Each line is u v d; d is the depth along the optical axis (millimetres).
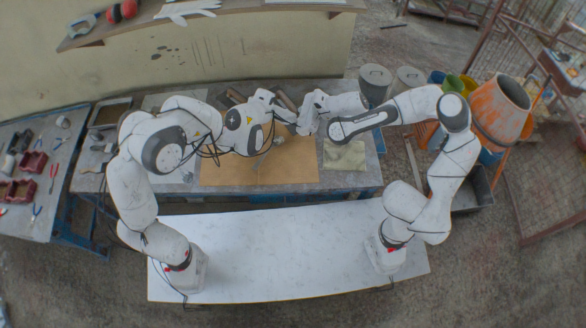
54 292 1447
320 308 1561
